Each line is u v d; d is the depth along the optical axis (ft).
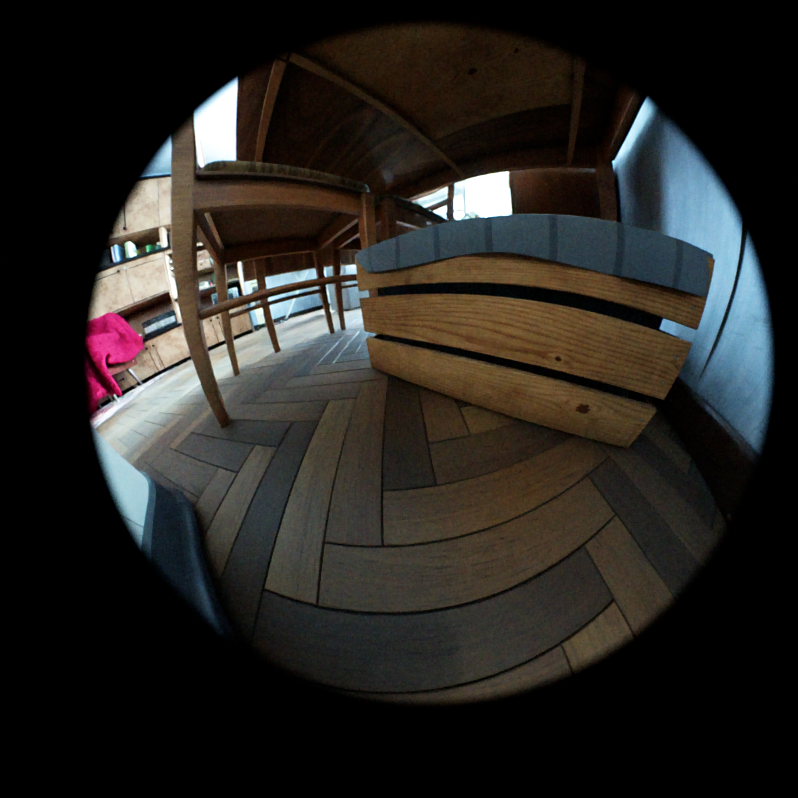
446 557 0.227
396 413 0.724
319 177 0.531
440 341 0.696
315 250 1.555
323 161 0.827
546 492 0.335
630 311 0.276
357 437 0.593
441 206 1.890
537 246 0.340
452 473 0.454
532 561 0.177
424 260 0.566
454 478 0.437
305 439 0.553
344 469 0.456
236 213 0.412
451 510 0.344
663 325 0.469
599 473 0.318
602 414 0.388
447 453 0.526
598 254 0.247
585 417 0.435
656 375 0.228
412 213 1.325
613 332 0.302
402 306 0.736
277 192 0.418
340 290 2.078
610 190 0.504
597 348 0.350
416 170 1.365
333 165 0.949
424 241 0.526
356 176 1.290
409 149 0.942
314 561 0.174
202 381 0.386
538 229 0.313
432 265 0.568
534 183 1.149
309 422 0.646
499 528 0.277
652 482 0.181
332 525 0.278
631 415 0.310
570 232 0.267
